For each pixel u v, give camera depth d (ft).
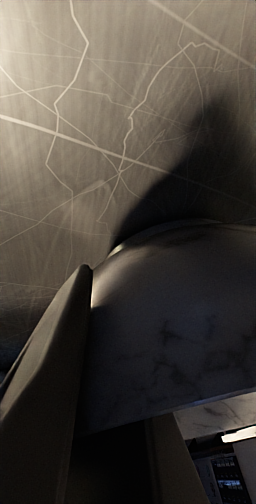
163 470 0.171
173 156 0.309
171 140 0.294
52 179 0.305
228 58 0.241
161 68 0.238
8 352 0.649
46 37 0.208
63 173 0.301
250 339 0.188
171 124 0.280
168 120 0.276
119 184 0.326
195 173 0.334
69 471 0.228
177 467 0.178
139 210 0.365
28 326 0.565
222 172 0.340
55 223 0.356
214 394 0.176
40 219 0.347
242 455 11.079
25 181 0.301
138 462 0.177
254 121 0.293
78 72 0.229
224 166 0.333
